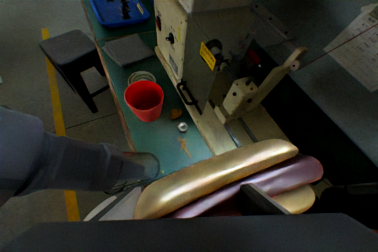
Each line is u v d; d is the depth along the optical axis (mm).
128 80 522
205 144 475
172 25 409
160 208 80
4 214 900
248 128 482
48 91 1313
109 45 604
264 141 125
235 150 121
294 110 591
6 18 1654
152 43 663
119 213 73
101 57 586
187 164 439
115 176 173
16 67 1382
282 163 119
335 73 543
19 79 1330
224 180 105
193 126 499
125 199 82
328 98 589
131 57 591
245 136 476
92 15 697
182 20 352
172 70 547
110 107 1321
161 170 422
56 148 146
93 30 653
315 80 608
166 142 461
